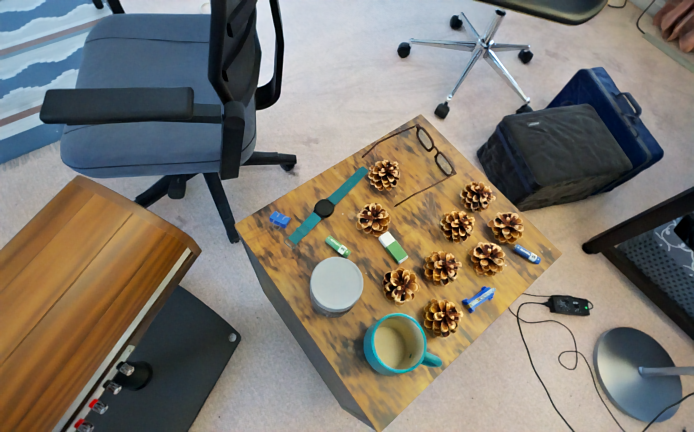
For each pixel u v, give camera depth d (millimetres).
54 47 1500
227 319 1112
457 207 706
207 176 1182
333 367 554
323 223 659
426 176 731
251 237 631
